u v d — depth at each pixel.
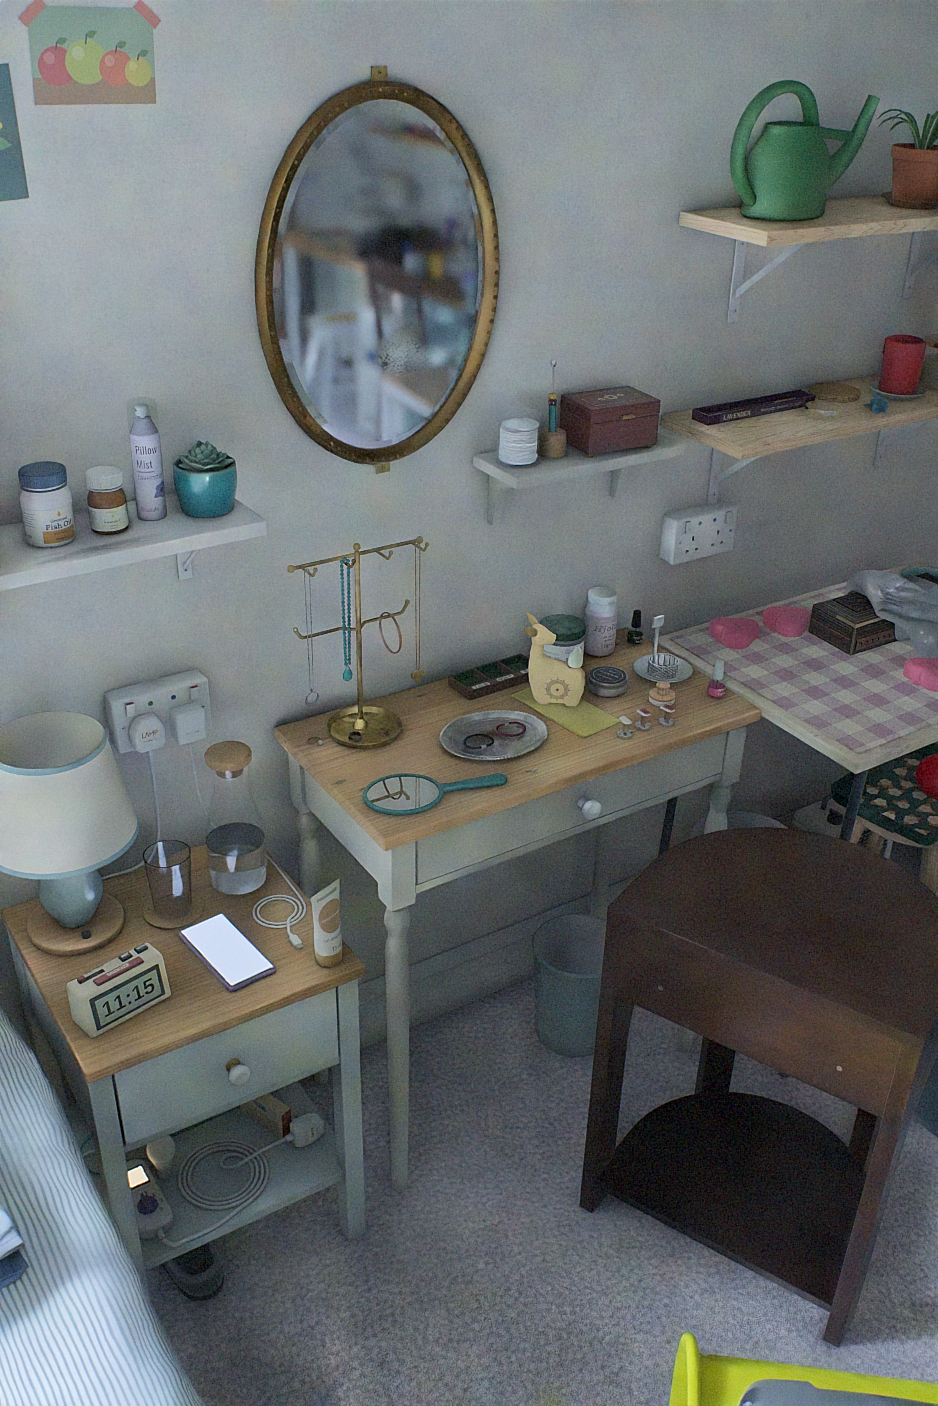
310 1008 1.823
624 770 2.020
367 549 2.020
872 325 2.415
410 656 2.159
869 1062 1.697
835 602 2.383
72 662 1.831
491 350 1.985
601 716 2.085
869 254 2.332
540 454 2.049
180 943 1.853
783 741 2.823
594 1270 2.067
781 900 1.875
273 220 1.689
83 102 1.520
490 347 1.982
